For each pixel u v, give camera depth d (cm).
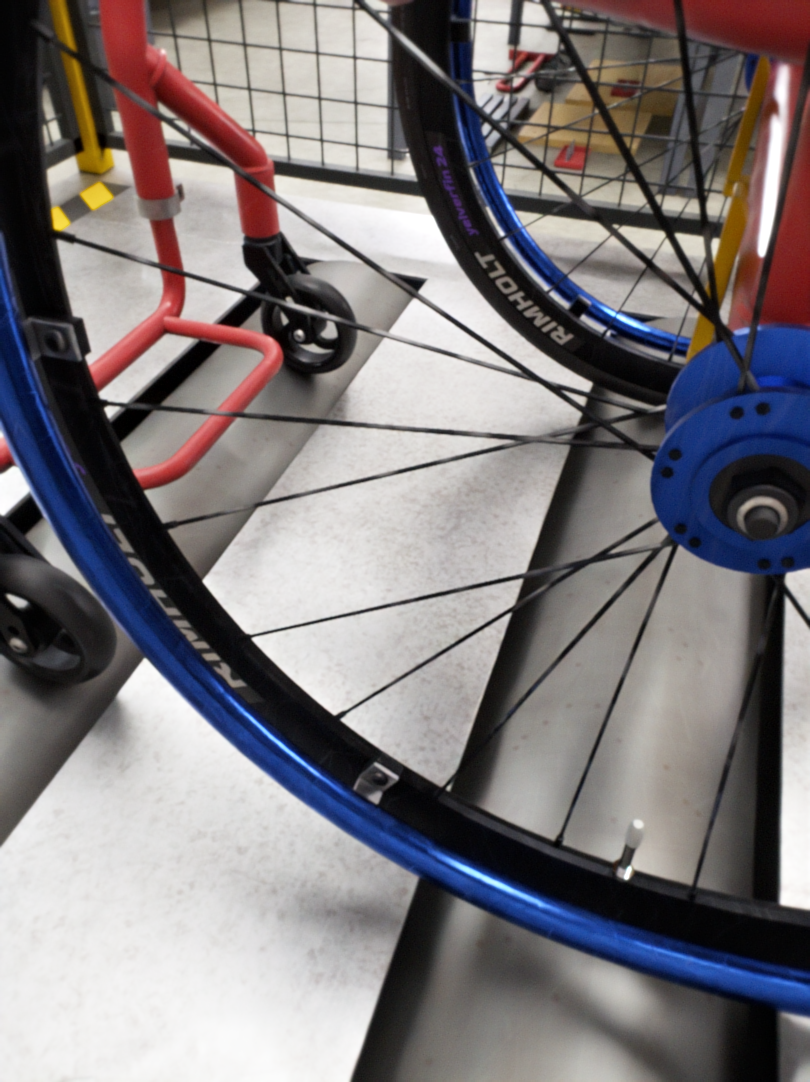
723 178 203.0
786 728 55.2
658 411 28.0
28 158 27.6
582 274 104.3
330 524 69.3
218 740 53.8
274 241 77.7
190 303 97.2
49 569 50.8
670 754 52.8
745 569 26.0
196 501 71.0
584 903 42.8
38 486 31.6
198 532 69.2
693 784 51.9
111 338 91.0
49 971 43.7
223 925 45.4
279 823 49.7
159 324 74.2
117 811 50.2
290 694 41.4
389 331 97.5
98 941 44.7
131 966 43.9
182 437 76.3
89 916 45.7
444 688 57.1
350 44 291.9
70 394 33.3
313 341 82.3
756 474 23.2
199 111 68.1
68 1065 40.6
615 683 56.5
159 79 65.1
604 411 85.0
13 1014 42.2
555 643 60.8
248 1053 41.0
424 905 49.3
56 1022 42.0
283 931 45.2
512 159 211.6
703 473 24.0
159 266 29.5
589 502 73.1
